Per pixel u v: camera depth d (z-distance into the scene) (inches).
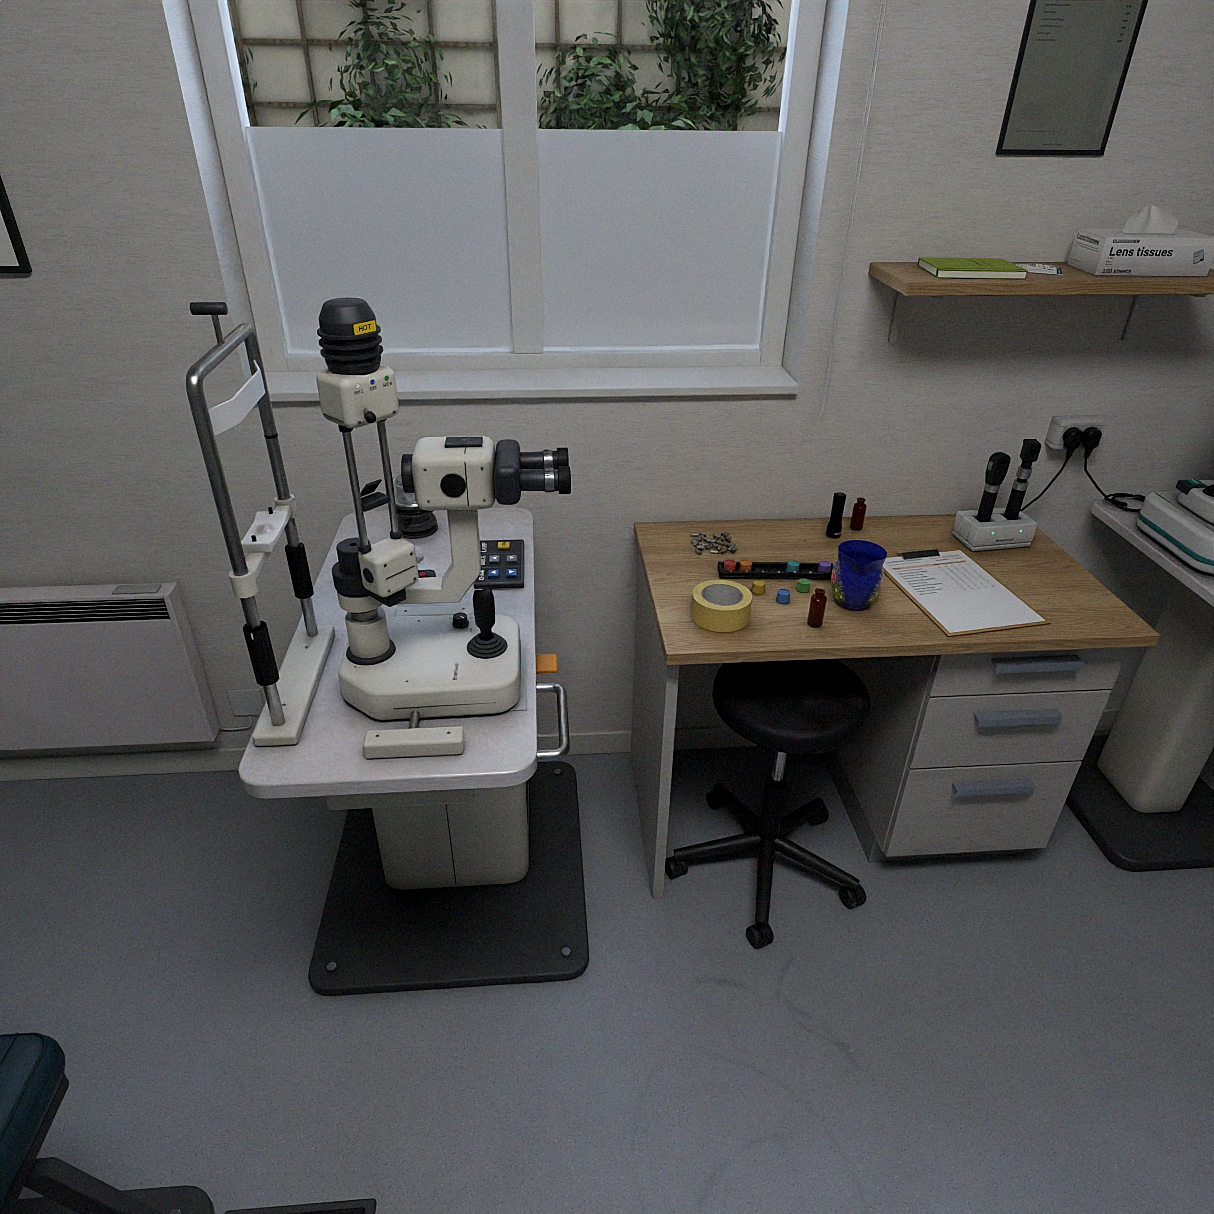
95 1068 64.08
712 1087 63.39
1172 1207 56.95
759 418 75.39
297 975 70.89
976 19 60.55
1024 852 83.15
